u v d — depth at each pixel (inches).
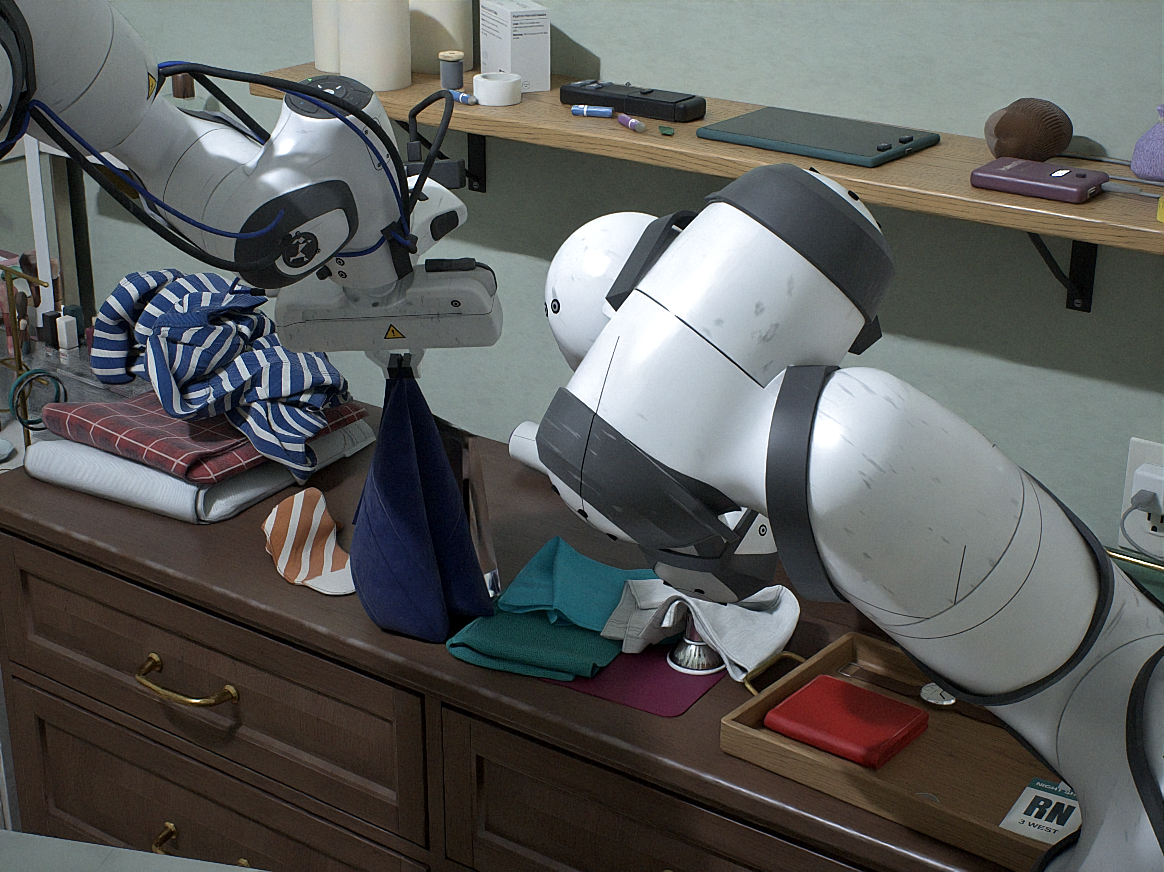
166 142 59.92
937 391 75.12
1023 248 71.04
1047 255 66.33
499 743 68.23
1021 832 58.29
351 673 71.97
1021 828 58.49
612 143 70.64
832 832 59.37
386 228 61.83
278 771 76.58
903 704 64.26
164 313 81.87
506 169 84.84
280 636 73.52
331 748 74.23
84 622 81.68
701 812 63.33
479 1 82.86
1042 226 61.39
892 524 35.83
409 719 70.76
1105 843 39.97
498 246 86.50
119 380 86.61
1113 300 69.53
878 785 59.24
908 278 74.35
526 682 67.50
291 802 76.84
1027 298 71.57
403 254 62.65
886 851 58.31
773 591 70.00
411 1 80.58
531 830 68.68
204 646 77.51
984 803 59.91
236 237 55.20
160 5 95.00
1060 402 72.06
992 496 36.54
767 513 37.66
